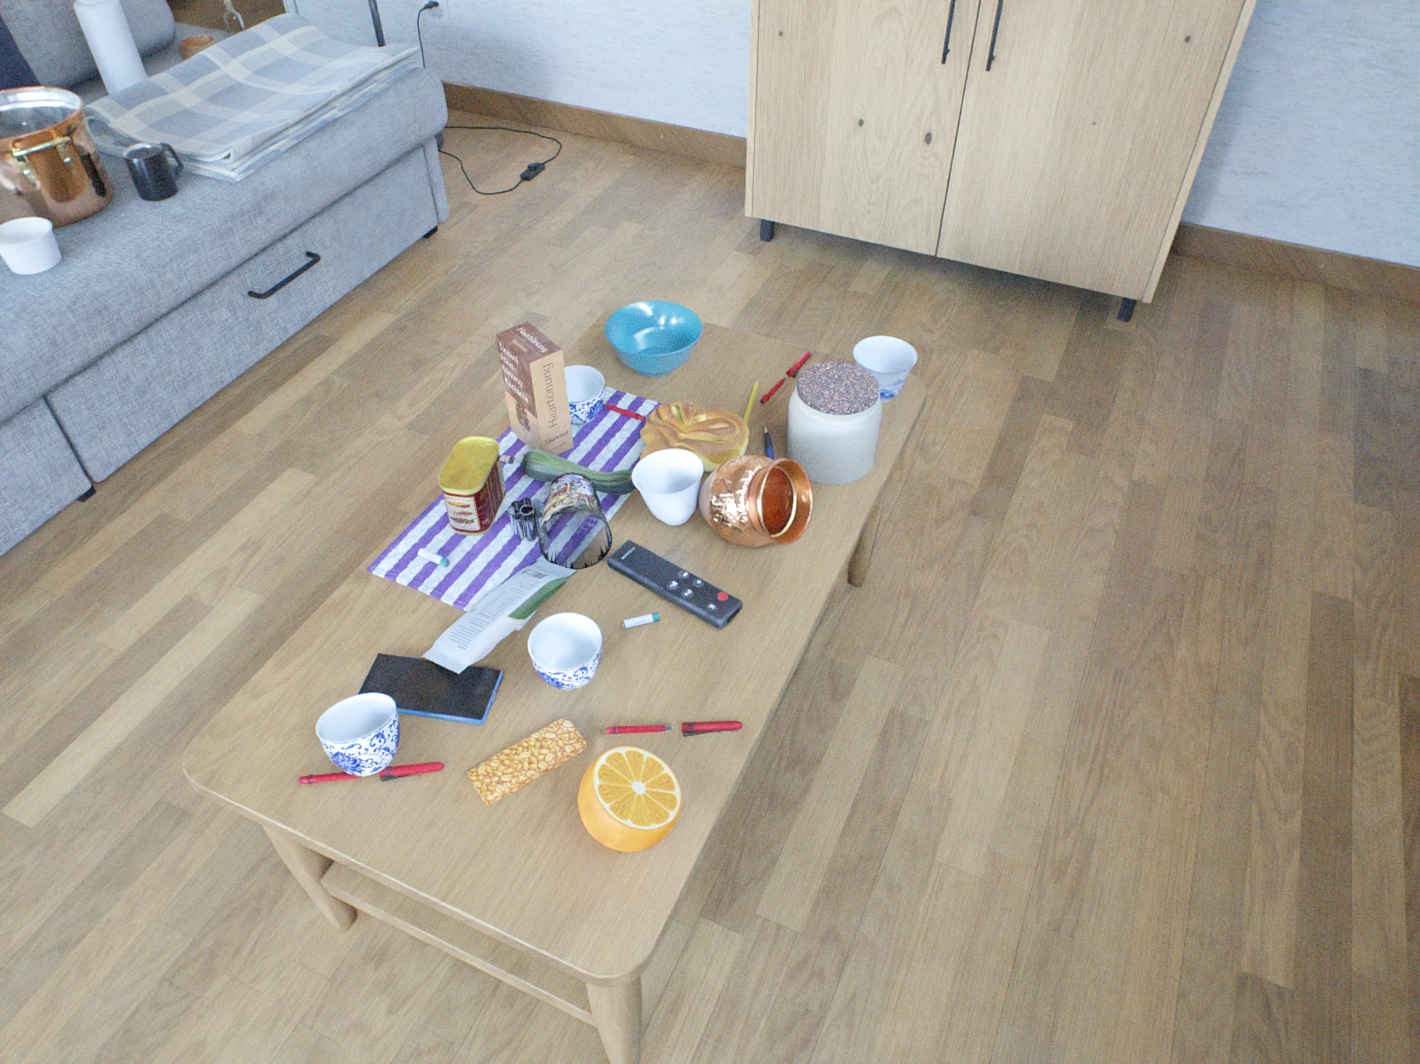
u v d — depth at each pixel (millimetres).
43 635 1742
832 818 1491
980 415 2164
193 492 1999
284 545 1894
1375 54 2201
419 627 1207
